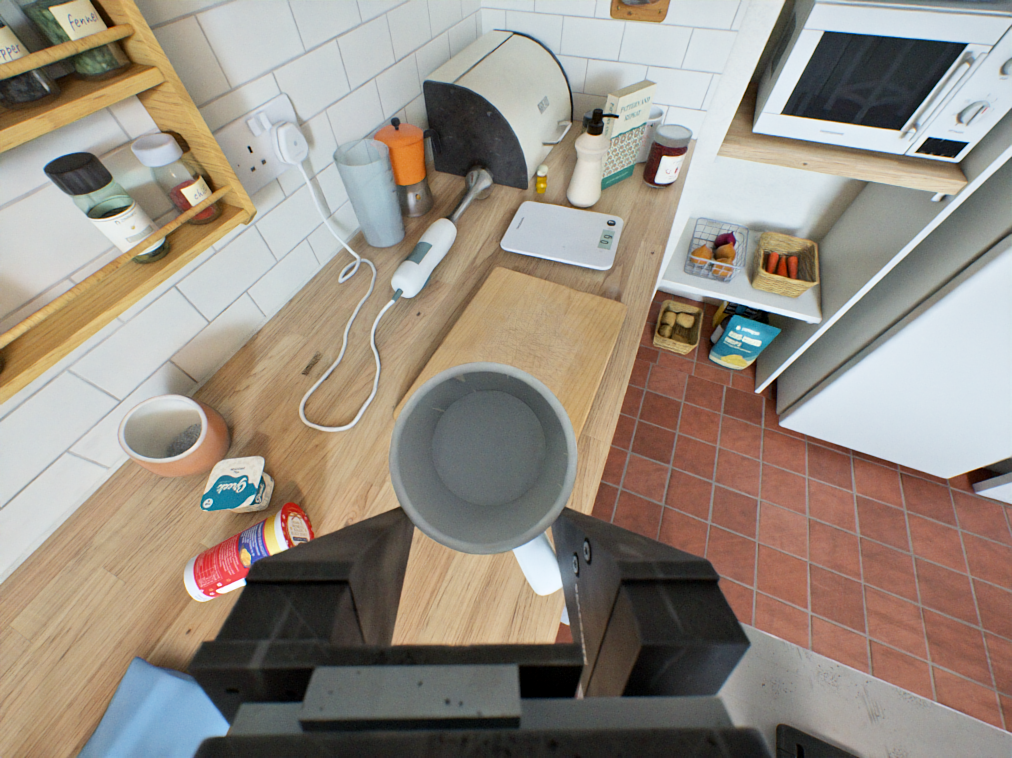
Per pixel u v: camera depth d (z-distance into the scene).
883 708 0.361
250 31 0.499
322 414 0.555
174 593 0.429
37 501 0.450
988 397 1.050
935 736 0.350
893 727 0.354
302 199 0.655
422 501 0.177
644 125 0.807
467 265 0.733
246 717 0.071
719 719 0.073
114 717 0.353
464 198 0.787
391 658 0.076
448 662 0.075
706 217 1.594
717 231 1.558
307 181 0.625
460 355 0.585
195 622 0.413
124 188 0.432
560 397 0.539
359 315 0.665
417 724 0.069
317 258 0.728
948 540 1.274
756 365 1.690
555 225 0.768
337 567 0.094
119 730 0.343
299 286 0.706
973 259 0.879
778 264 1.426
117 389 0.490
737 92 0.896
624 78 0.954
